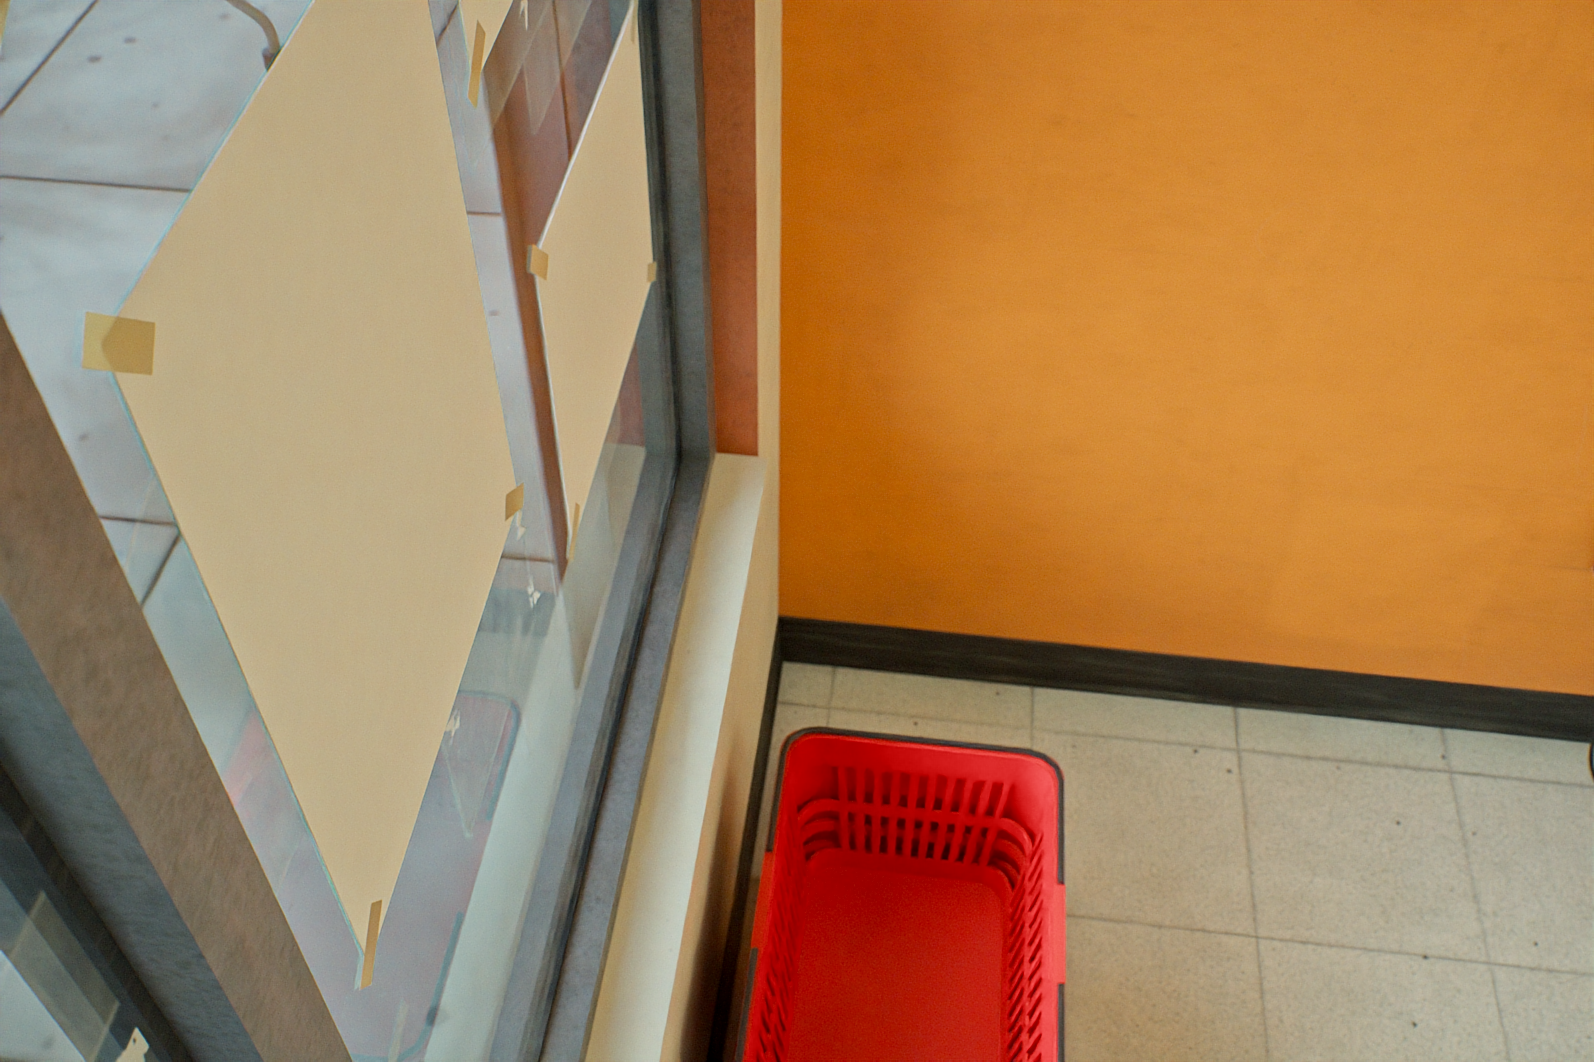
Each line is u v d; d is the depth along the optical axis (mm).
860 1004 1767
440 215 825
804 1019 1755
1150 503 2060
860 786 1790
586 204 1170
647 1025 1330
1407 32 1537
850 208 1775
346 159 686
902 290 1852
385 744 816
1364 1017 2001
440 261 832
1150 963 2052
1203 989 2027
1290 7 1534
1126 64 1601
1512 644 2172
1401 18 1528
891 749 1744
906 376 1951
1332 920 2096
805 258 1835
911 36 1608
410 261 784
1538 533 2011
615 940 1384
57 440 410
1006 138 1683
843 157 1726
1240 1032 1987
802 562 2235
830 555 2217
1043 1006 1566
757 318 1653
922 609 2278
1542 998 2019
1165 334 1851
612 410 1345
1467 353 1815
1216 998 2019
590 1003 1309
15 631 402
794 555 2226
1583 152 1608
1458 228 1694
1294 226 1718
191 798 511
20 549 398
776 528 2155
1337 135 1630
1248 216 1716
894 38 1612
